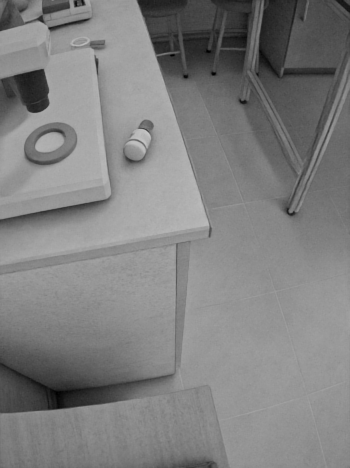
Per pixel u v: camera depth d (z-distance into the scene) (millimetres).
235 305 1322
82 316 587
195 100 1898
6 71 317
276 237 1468
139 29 672
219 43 1859
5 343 641
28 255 412
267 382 1172
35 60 317
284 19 1763
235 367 1203
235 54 2151
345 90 968
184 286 568
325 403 1122
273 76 2035
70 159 430
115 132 513
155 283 532
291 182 1615
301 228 1491
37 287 472
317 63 1947
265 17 1977
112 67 599
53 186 409
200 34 2226
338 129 1811
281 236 1471
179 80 1992
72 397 1141
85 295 520
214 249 1440
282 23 1799
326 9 1627
